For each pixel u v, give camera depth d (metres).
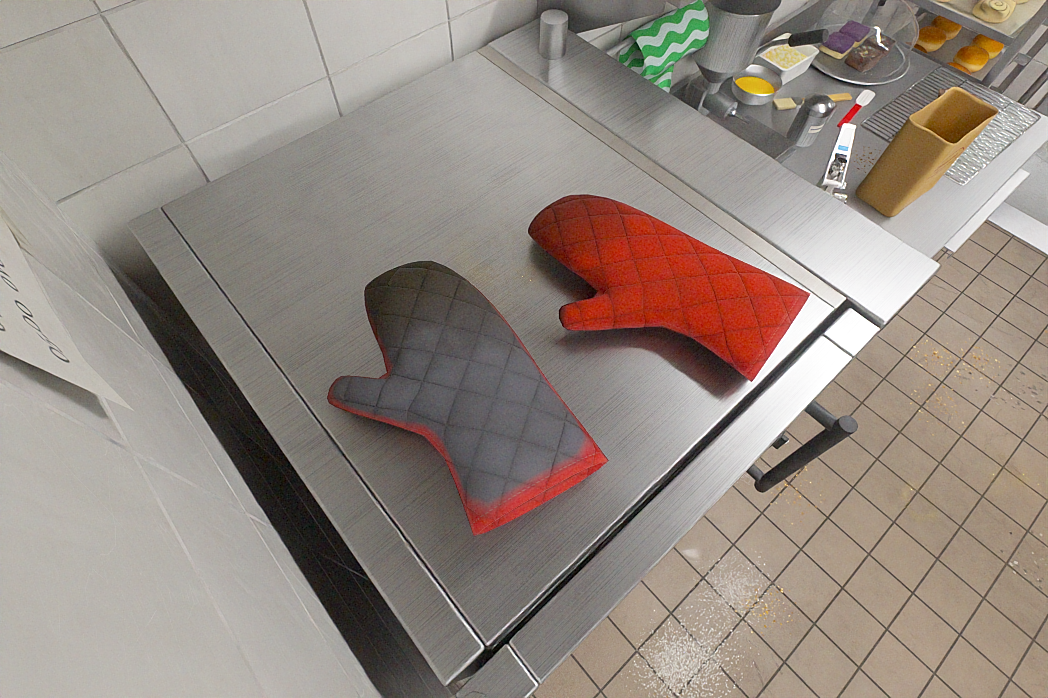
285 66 0.670
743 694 1.523
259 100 0.677
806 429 1.916
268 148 0.728
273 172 0.657
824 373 0.530
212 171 0.697
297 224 0.616
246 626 0.284
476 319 0.512
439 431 0.459
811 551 1.713
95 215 0.638
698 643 1.584
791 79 1.437
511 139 0.688
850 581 1.670
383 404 0.469
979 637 1.596
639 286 0.528
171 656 0.203
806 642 1.587
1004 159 1.299
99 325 0.424
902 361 2.054
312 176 0.654
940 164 1.103
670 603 1.637
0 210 0.381
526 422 0.453
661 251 0.551
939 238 1.175
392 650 0.594
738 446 0.492
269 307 0.559
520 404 0.463
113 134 0.595
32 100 0.529
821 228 0.617
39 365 0.252
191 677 0.205
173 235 0.607
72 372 0.276
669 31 1.005
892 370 2.035
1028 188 2.510
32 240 0.418
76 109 0.558
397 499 0.463
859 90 1.426
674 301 0.521
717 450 0.490
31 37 0.500
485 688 0.399
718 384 0.519
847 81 1.429
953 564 1.696
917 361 2.054
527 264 0.589
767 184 0.651
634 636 1.592
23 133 0.542
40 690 0.139
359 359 0.530
